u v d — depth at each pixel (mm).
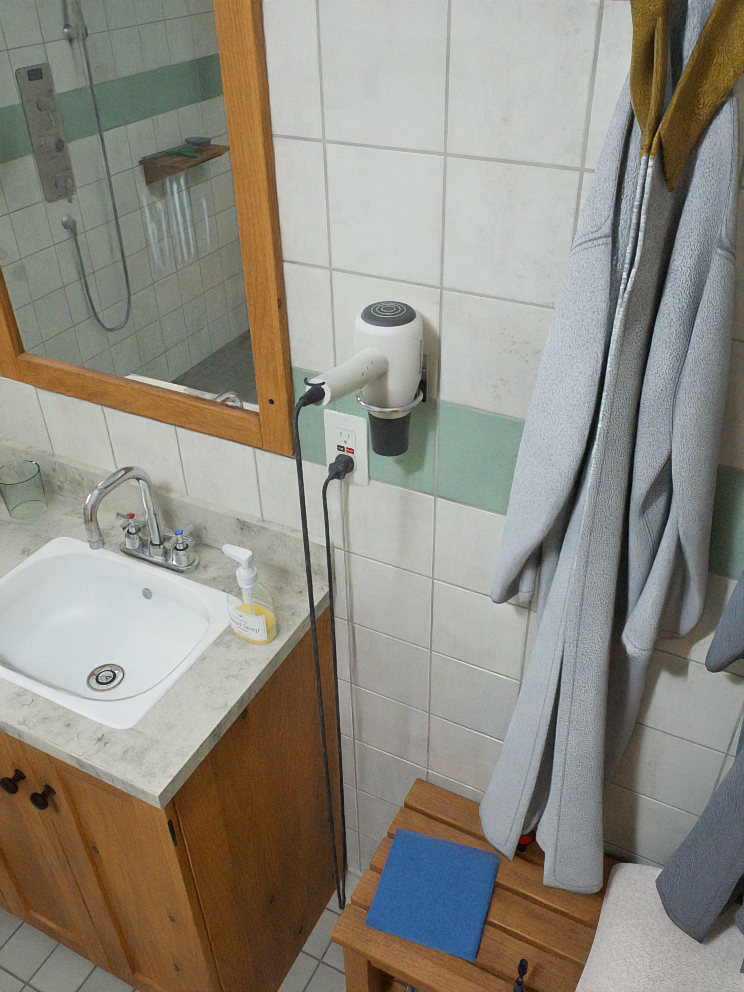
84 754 1134
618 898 1288
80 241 1254
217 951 1395
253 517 1415
